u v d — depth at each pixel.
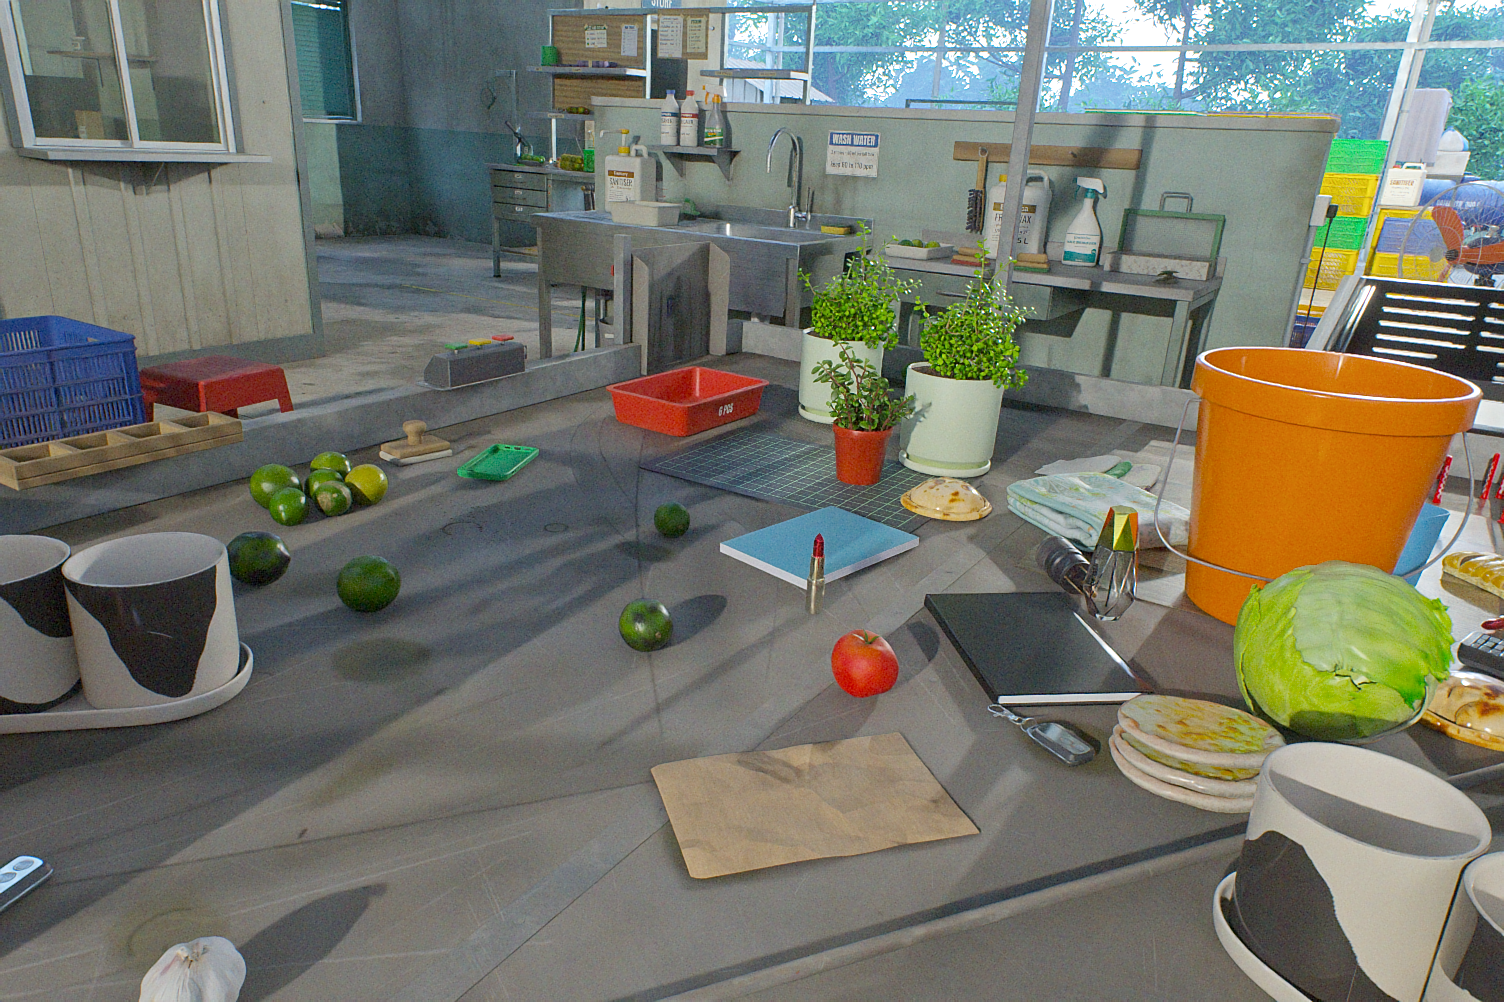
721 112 4.037
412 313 6.605
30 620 0.838
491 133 9.980
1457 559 1.312
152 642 0.843
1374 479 1.022
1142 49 13.013
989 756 0.880
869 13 22.833
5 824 0.744
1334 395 0.993
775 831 0.758
